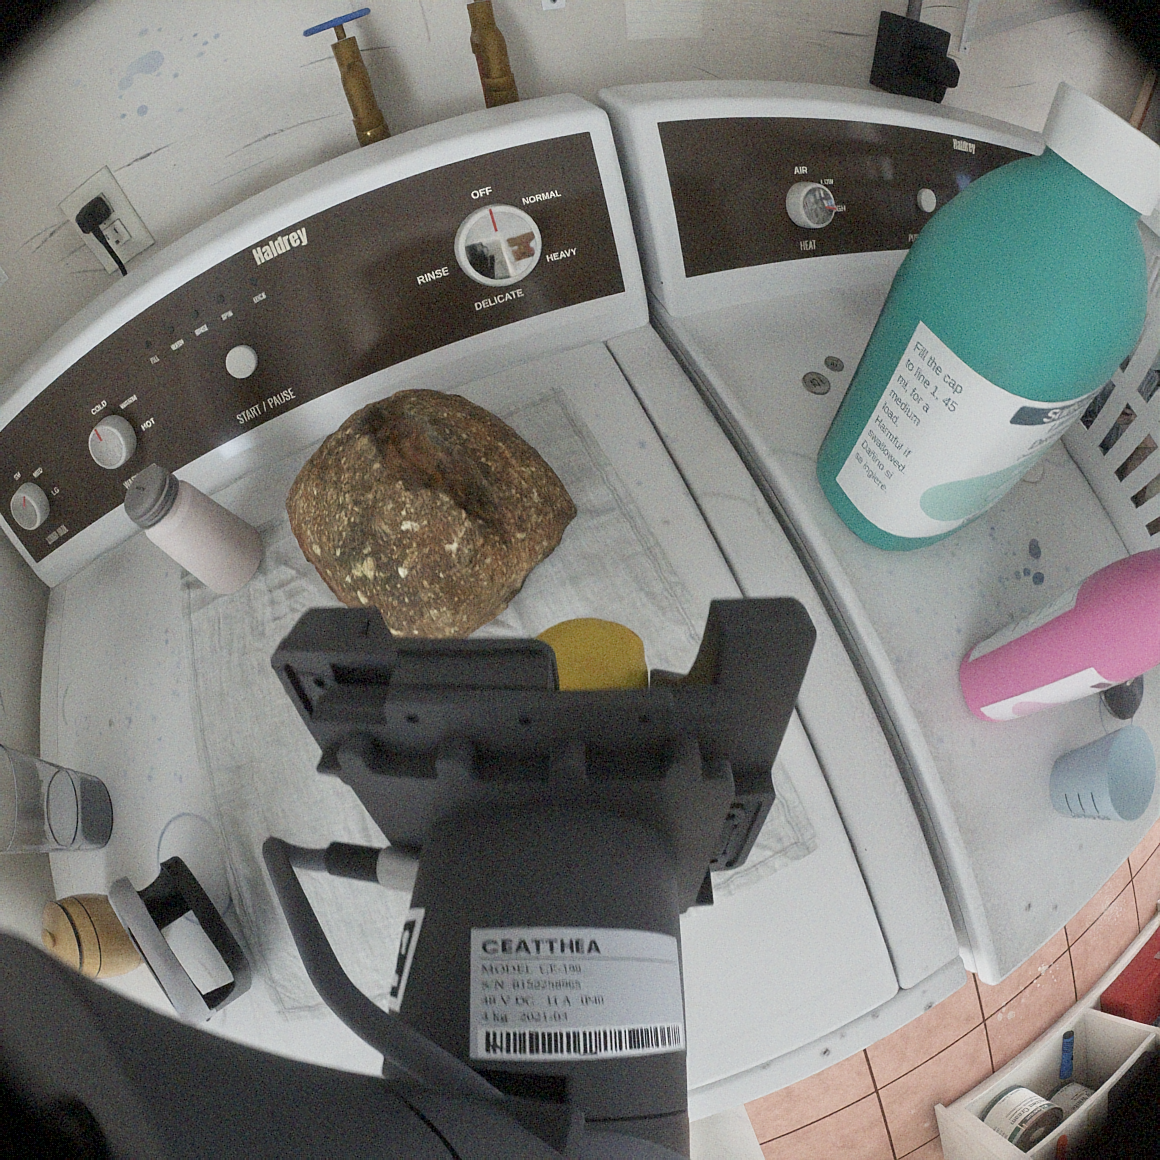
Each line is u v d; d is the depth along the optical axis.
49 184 0.220
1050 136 0.095
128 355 0.284
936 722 0.255
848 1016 0.187
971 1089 0.591
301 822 0.260
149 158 0.273
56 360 0.257
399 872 0.099
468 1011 0.058
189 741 0.287
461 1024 0.056
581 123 0.284
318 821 0.260
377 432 0.270
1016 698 0.207
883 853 0.230
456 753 0.084
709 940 0.219
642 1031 0.058
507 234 0.310
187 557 0.276
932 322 0.170
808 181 0.338
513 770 0.088
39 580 0.401
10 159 0.164
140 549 0.361
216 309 0.294
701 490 0.333
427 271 0.329
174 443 0.342
